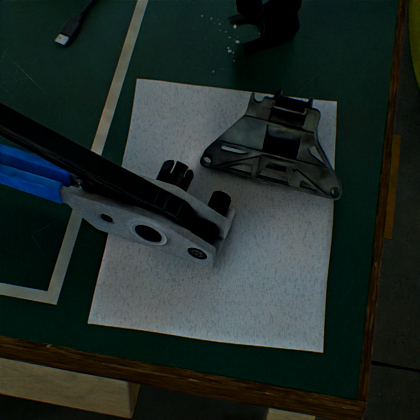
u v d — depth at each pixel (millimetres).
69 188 927
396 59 1103
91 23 1117
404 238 1853
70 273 939
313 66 1093
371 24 1131
